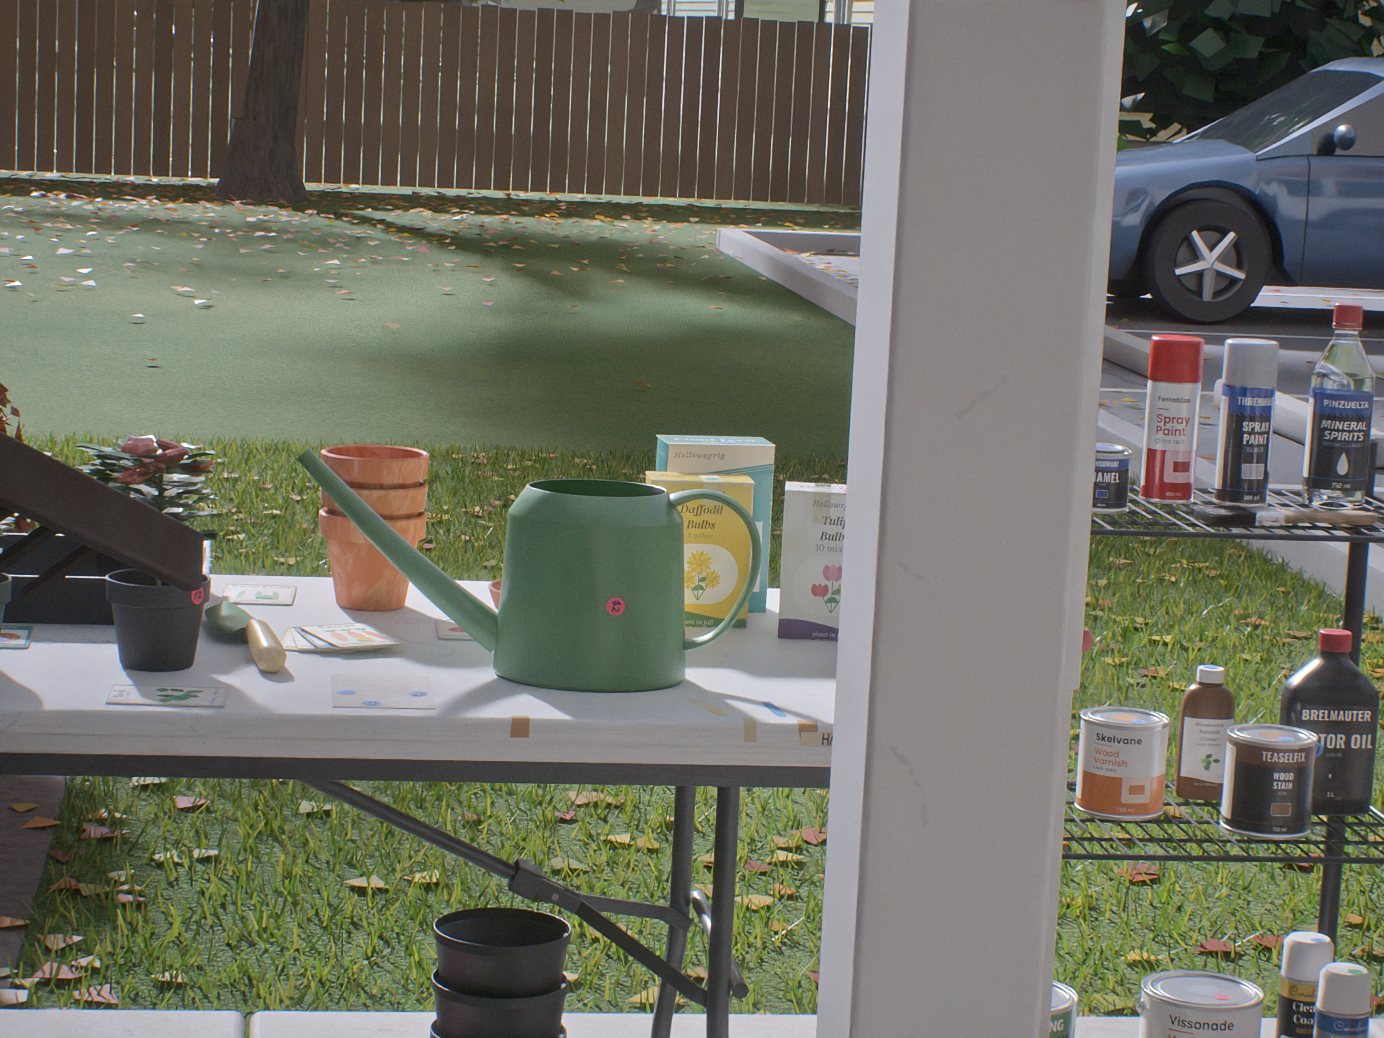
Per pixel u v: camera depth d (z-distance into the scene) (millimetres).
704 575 3580
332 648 3342
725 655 3442
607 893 5170
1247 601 8147
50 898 5034
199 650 3333
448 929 3776
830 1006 1820
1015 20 1676
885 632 1722
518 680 3240
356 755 3072
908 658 1726
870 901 1746
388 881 5227
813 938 4970
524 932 3812
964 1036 1766
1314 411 3798
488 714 3094
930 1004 1760
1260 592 8273
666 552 3231
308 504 8964
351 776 3121
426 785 5889
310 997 4594
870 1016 1757
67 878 5108
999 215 1692
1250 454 3766
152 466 3234
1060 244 1699
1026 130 1686
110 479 3523
